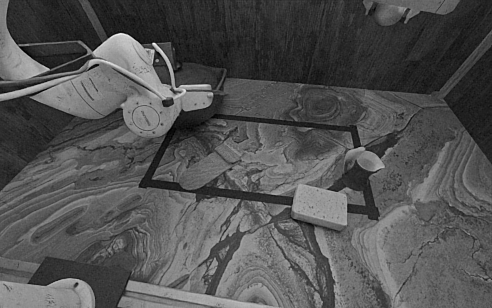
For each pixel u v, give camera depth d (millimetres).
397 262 428
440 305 383
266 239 461
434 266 423
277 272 419
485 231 466
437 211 496
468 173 563
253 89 812
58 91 275
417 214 492
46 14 602
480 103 630
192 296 362
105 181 557
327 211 460
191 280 412
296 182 551
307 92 798
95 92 285
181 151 620
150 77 304
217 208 507
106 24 760
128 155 613
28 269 392
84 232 473
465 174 561
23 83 203
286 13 648
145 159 603
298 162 591
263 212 500
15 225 485
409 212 495
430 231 466
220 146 613
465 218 485
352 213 495
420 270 418
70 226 482
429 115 712
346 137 650
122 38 279
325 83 817
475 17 585
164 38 770
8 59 217
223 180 557
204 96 459
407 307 381
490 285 401
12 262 399
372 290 398
